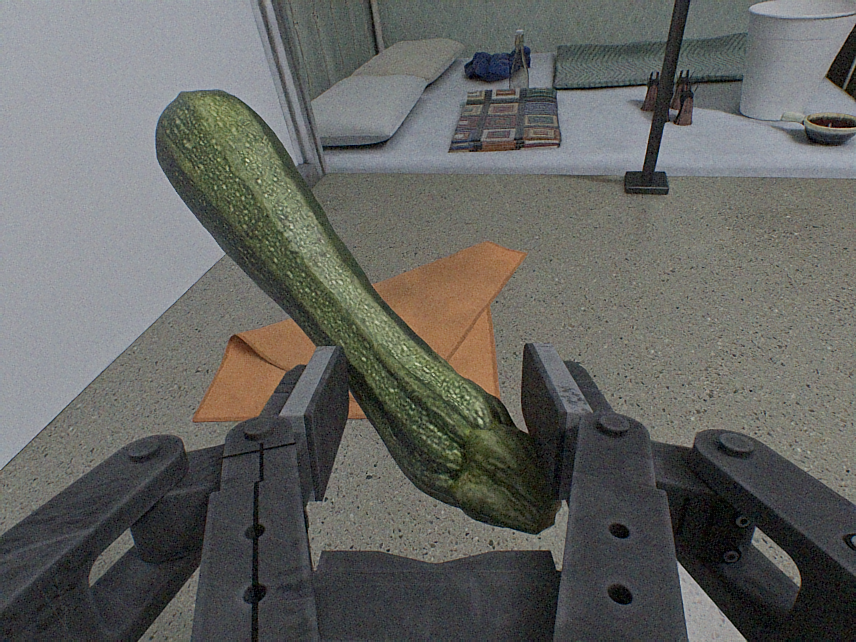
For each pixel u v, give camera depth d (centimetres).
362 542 35.8
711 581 7.7
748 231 60.8
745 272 54.6
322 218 14.5
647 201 69.7
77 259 50.8
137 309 58.8
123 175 55.1
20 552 6.1
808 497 6.6
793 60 123.1
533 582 5.6
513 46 242.8
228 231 13.9
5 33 42.2
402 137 162.6
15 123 43.8
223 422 46.8
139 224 57.8
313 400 9.8
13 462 46.1
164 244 61.8
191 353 55.6
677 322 49.7
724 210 65.3
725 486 7.2
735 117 141.3
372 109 153.7
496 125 154.5
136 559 8.3
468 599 5.4
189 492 7.9
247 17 72.3
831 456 36.4
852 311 47.8
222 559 5.3
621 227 65.1
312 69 199.8
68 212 49.4
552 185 77.4
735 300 51.2
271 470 7.6
